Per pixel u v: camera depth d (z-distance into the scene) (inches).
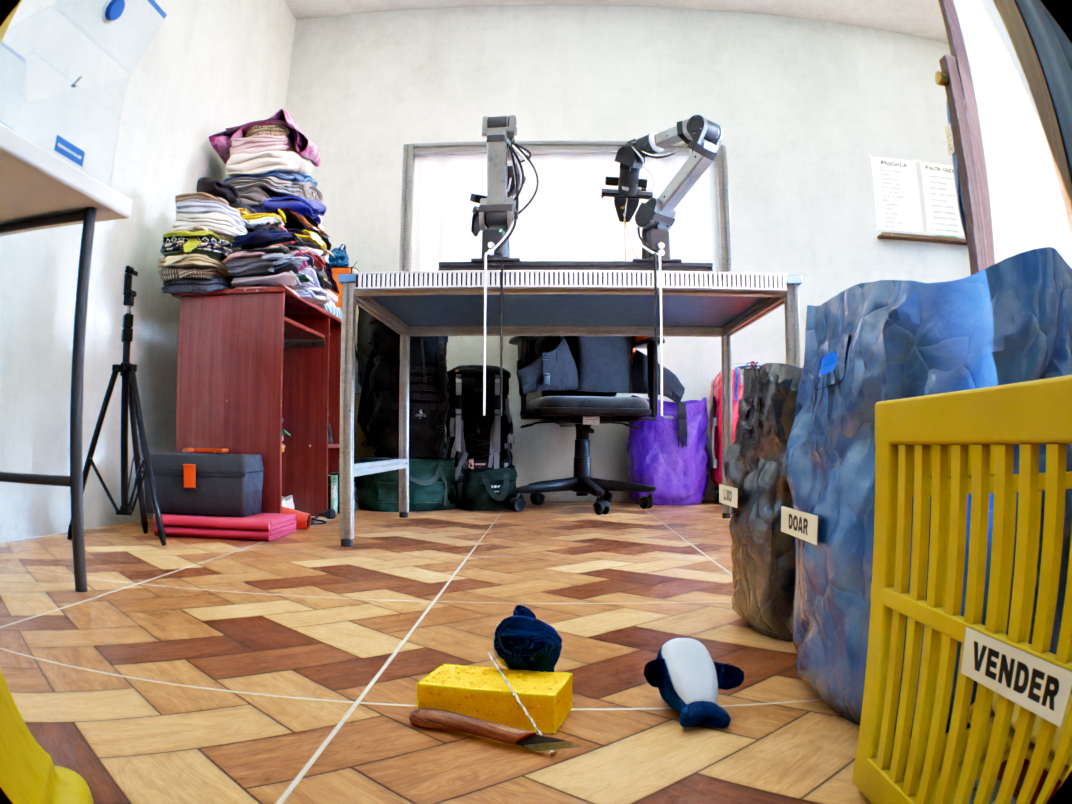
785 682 35.20
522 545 87.45
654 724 30.44
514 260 84.59
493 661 31.41
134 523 97.36
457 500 134.18
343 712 31.41
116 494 95.78
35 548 68.72
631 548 84.72
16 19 58.77
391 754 27.04
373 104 158.28
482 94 157.65
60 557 65.17
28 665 31.86
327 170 158.01
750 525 44.56
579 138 156.67
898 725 19.61
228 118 128.95
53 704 27.38
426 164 122.00
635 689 35.26
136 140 97.04
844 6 148.02
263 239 93.17
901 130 154.77
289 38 156.82
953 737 16.15
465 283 83.26
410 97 158.09
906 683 19.47
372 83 158.49
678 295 92.47
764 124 155.68
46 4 65.42
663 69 156.75
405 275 83.43
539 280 83.13
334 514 113.40
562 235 121.38
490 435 143.09
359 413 138.66
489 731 28.40
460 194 121.59
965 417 17.02
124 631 41.63
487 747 28.08
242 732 28.03
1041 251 24.87
